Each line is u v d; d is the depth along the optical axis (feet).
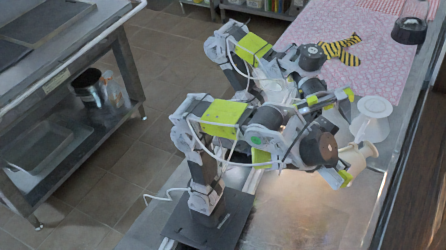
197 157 2.783
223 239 3.334
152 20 12.399
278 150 2.239
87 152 7.567
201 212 3.281
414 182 3.460
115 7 6.897
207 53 3.674
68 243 6.936
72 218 7.309
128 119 9.136
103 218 7.238
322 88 3.109
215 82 9.803
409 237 3.101
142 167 8.033
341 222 3.468
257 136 2.226
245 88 3.761
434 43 4.670
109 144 8.610
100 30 6.588
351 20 5.808
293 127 2.266
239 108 2.422
